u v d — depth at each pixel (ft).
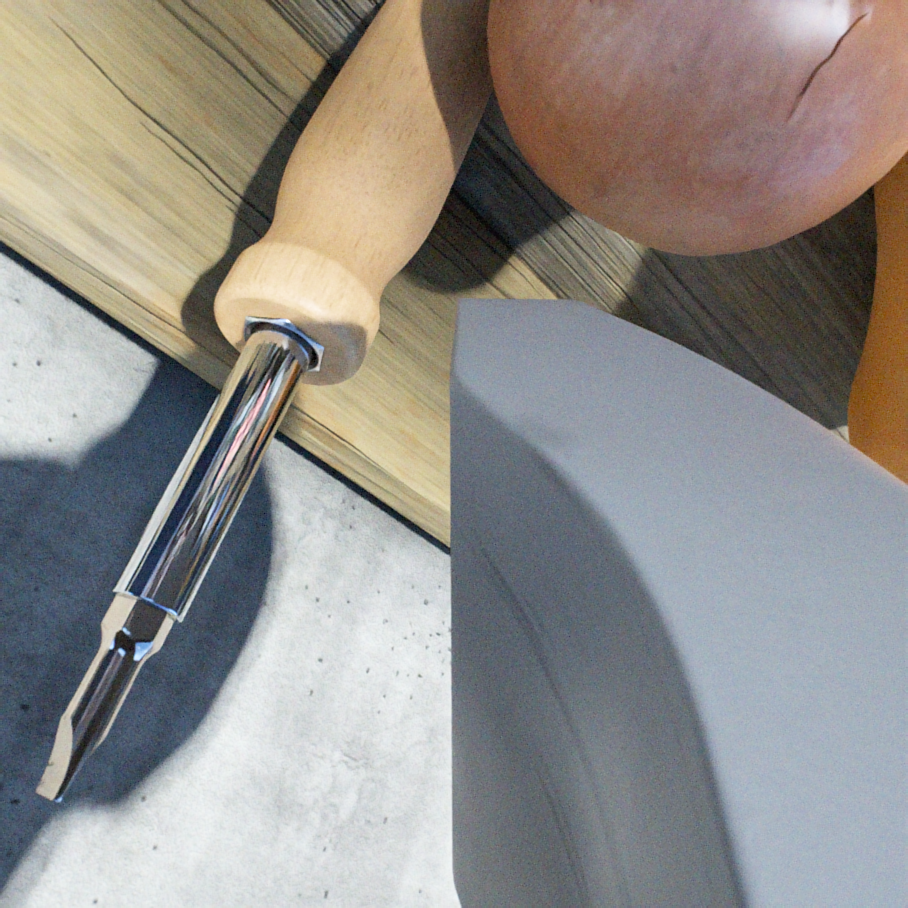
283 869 0.773
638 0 0.371
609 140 0.409
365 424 0.686
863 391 0.679
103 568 0.706
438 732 0.918
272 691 0.793
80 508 0.701
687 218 0.430
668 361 0.200
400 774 0.876
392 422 0.705
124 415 0.739
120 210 0.573
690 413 0.168
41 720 0.657
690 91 0.378
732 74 0.370
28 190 0.533
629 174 0.417
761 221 0.429
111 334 0.742
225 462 0.415
